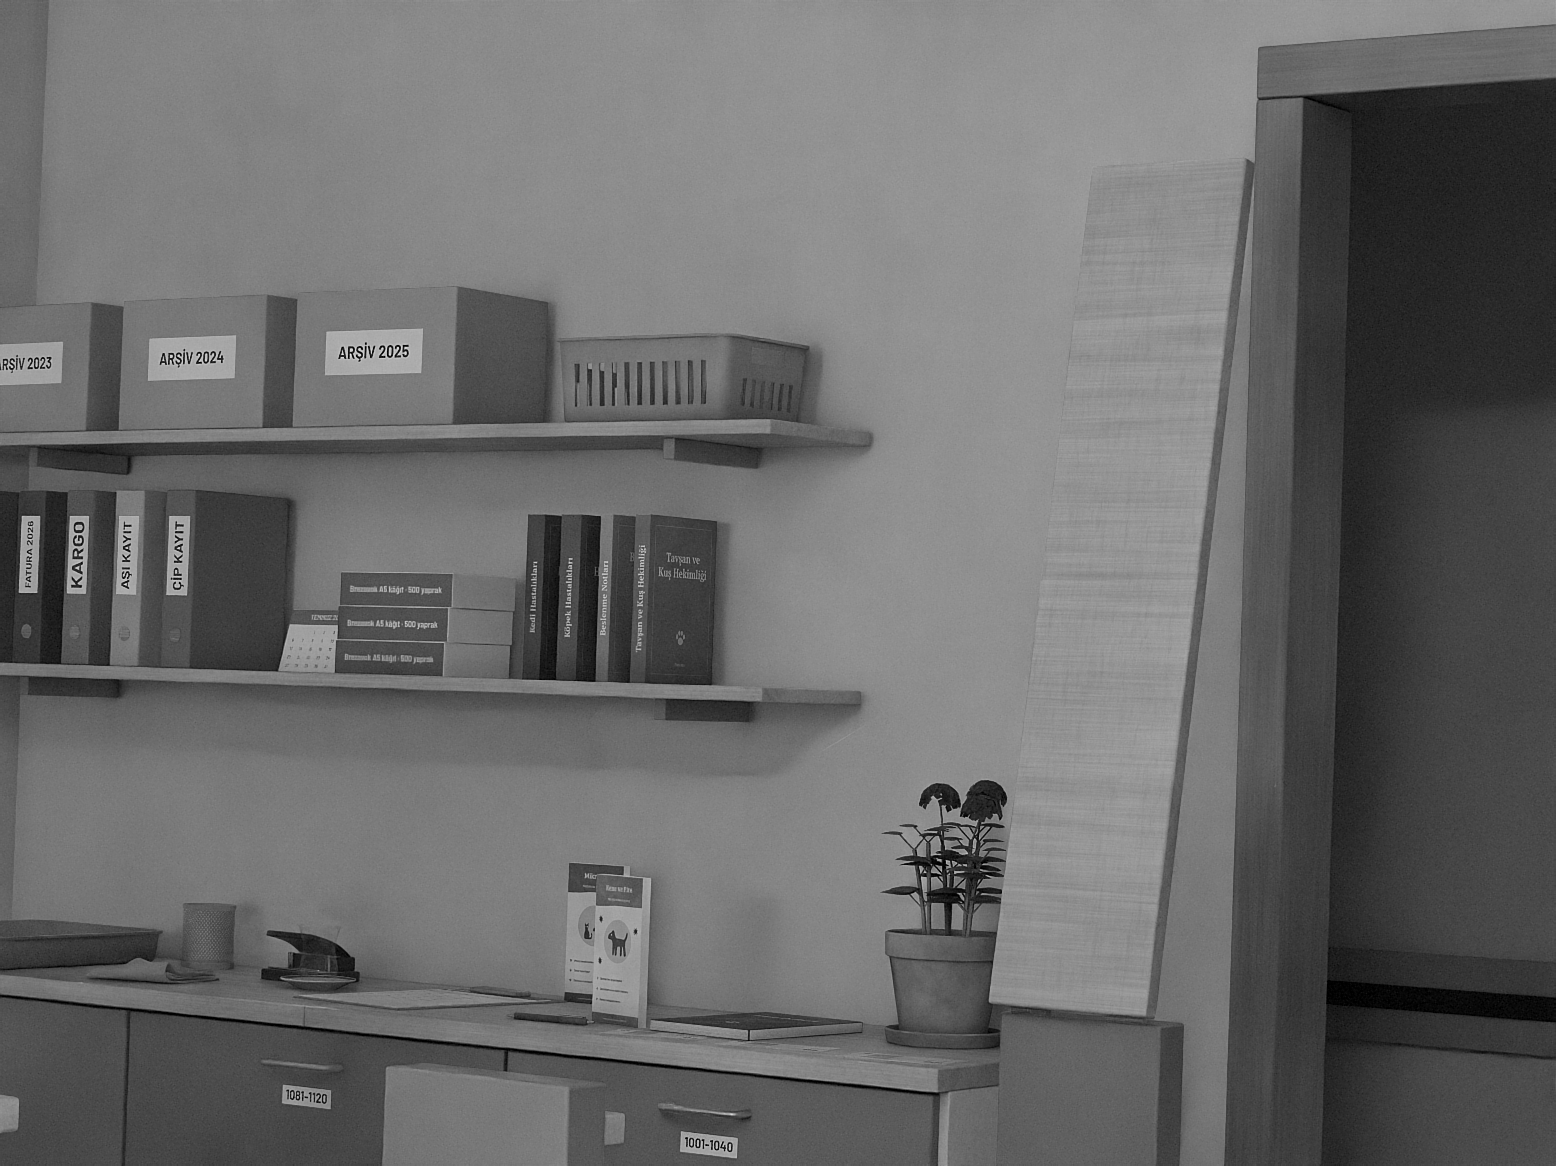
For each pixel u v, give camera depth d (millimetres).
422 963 5752
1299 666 4950
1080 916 4490
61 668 5867
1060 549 4618
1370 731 6371
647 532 5294
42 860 6229
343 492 5885
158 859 6078
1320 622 4997
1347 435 6420
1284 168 4954
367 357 5540
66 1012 5537
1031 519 5167
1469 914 6253
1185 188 4629
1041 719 4580
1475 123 6309
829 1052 4822
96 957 5832
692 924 5464
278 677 5606
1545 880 6178
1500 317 6268
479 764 5704
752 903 5405
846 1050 4858
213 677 5681
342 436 5554
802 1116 4783
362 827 5832
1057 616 4599
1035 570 5160
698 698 5163
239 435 5673
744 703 5396
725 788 5441
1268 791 4928
